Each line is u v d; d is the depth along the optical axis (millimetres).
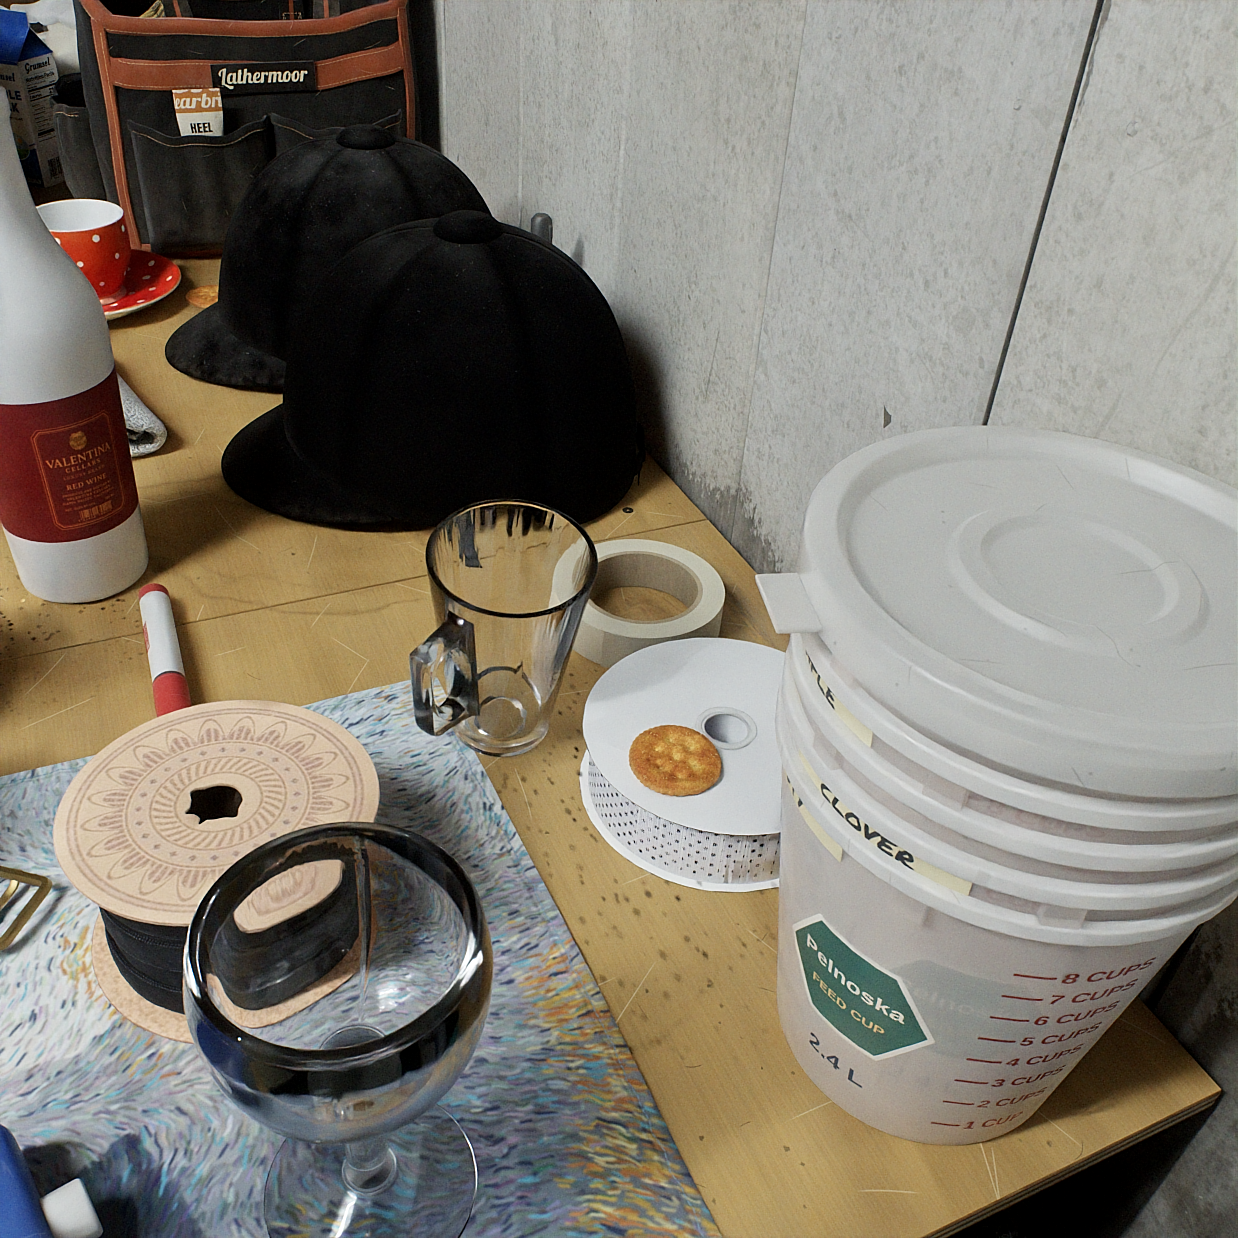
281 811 478
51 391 612
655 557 731
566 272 745
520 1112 462
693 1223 432
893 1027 411
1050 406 506
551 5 885
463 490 746
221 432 870
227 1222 421
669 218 785
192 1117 452
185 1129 448
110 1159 437
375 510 761
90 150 1092
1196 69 408
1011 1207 658
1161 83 422
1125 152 443
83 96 1167
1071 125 463
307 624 697
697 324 780
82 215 1025
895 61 548
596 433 765
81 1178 430
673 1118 465
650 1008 504
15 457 630
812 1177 449
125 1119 449
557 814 590
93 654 664
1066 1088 486
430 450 732
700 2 693
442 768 608
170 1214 422
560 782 607
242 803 480
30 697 633
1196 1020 501
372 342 719
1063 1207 614
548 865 563
